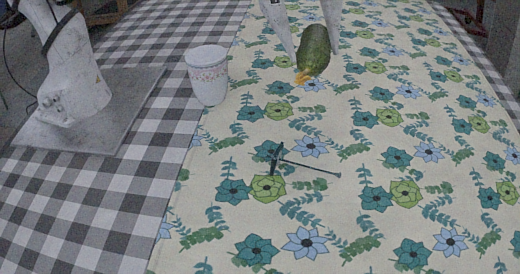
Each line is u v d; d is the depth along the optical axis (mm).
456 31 1070
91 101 717
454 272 421
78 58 652
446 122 681
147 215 535
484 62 899
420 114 704
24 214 525
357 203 539
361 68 849
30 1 531
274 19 456
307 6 1191
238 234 506
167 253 481
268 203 548
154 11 1242
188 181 588
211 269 461
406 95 758
